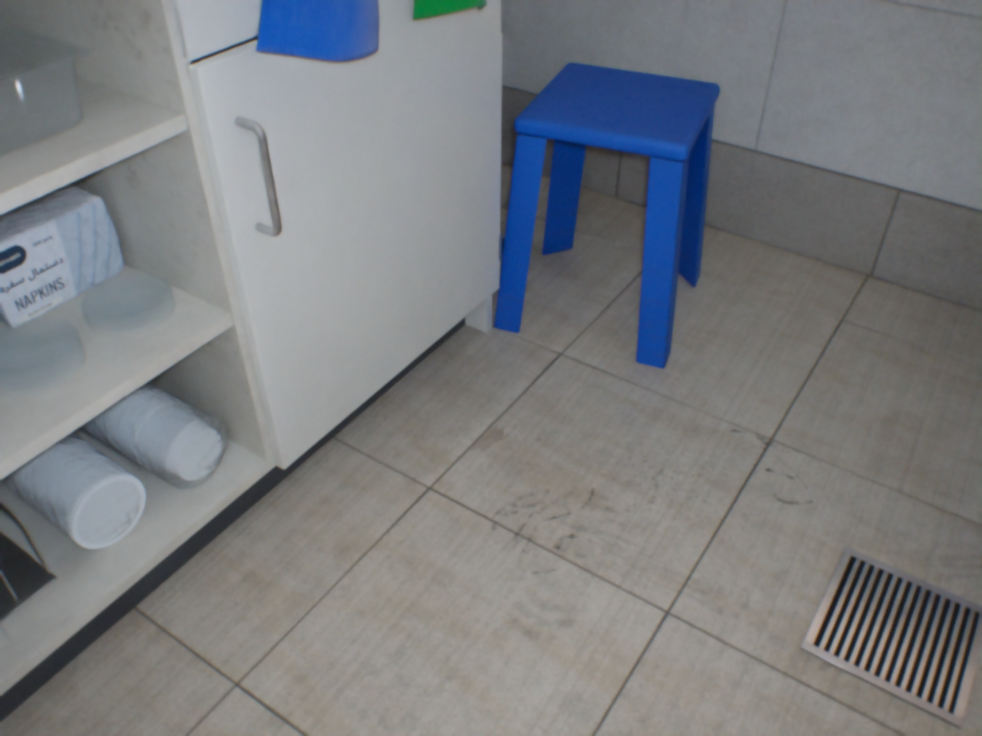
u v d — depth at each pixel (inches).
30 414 35.13
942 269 66.01
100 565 41.52
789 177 69.23
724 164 71.92
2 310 38.70
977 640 43.21
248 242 38.74
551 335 63.62
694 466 53.13
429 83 45.71
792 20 62.58
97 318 40.38
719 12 65.39
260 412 44.96
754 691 41.31
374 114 42.85
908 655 42.67
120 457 47.28
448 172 50.38
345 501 50.93
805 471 52.76
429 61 45.01
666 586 46.16
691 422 56.23
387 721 40.20
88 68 36.54
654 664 42.49
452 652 43.07
